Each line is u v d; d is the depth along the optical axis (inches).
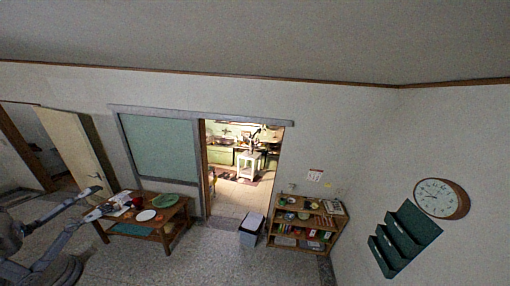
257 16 11.48
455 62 19.65
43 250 74.18
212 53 25.10
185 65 42.70
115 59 41.30
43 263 50.53
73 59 48.81
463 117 31.50
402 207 41.51
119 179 92.12
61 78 67.13
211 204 111.41
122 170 88.23
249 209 109.44
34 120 110.66
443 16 9.65
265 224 92.65
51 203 101.73
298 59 24.72
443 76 29.88
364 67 27.05
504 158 24.73
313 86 55.14
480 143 28.04
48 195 108.30
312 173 71.75
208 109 64.46
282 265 75.53
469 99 31.06
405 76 33.23
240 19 12.19
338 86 54.07
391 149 49.94
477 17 9.48
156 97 65.16
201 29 14.95
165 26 14.88
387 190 48.28
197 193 86.48
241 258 77.27
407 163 42.83
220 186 132.60
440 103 36.80
